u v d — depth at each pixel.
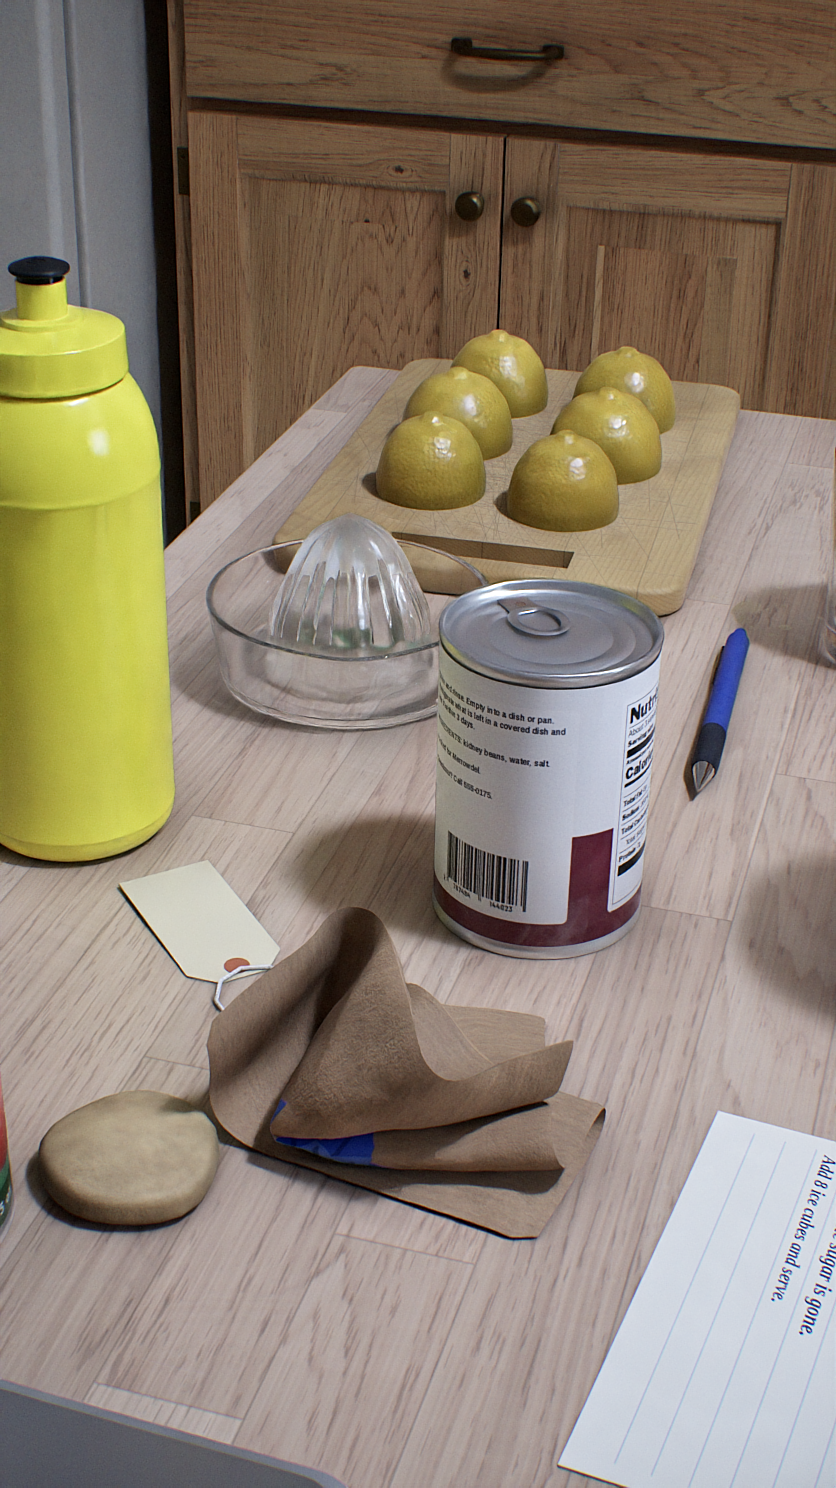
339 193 2.190
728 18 1.984
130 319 2.323
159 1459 0.485
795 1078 0.648
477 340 1.139
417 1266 0.572
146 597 0.716
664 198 2.085
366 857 0.760
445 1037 0.634
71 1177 0.584
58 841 0.741
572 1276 0.569
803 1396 0.530
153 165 2.316
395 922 0.722
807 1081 0.647
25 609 0.697
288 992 0.615
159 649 0.733
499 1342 0.547
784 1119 0.631
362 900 0.734
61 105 2.072
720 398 1.169
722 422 1.134
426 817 0.786
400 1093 0.575
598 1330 0.551
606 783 0.675
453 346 2.227
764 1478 0.506
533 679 0.651
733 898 0.739
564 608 0.703
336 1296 0.561
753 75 2.003
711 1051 0.660
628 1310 0.557
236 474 2.378
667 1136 0.623
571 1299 0.561
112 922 0.719
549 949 0.702
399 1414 0.524
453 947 0.709
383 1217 0.589
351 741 0.837
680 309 2.135
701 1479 0.506
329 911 0.728
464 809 0.689
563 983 0.692
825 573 0.993
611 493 0.999
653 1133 0.624
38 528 0.682
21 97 2.054
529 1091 0.596
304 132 2.163
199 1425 0.520
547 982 0.692
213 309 2.289
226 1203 0.593
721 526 1.042
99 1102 0.614
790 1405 0.528
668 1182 0.604
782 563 1.003
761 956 0.708
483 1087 0.581
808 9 1.959
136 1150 0.592
